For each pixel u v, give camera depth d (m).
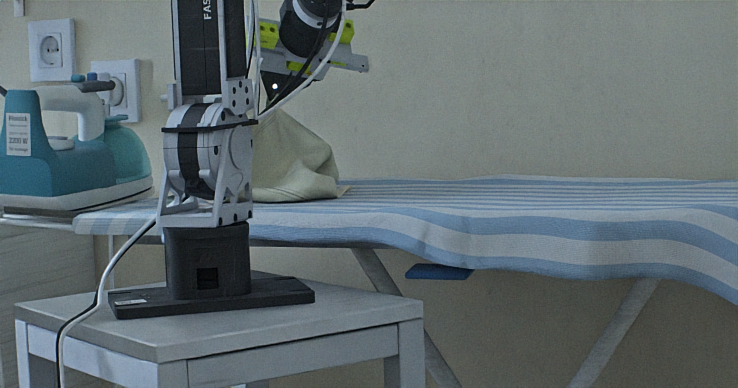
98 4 2.481
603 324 2.160
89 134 2.201
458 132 2.230
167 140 1.735
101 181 2.151
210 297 1.719
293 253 2.366
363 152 2.298
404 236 1.801
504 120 2.197
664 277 1.697
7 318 2.326
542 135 2.174
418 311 1.703
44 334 1.755
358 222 1.836
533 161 2.184
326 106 2.318
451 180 2.176
